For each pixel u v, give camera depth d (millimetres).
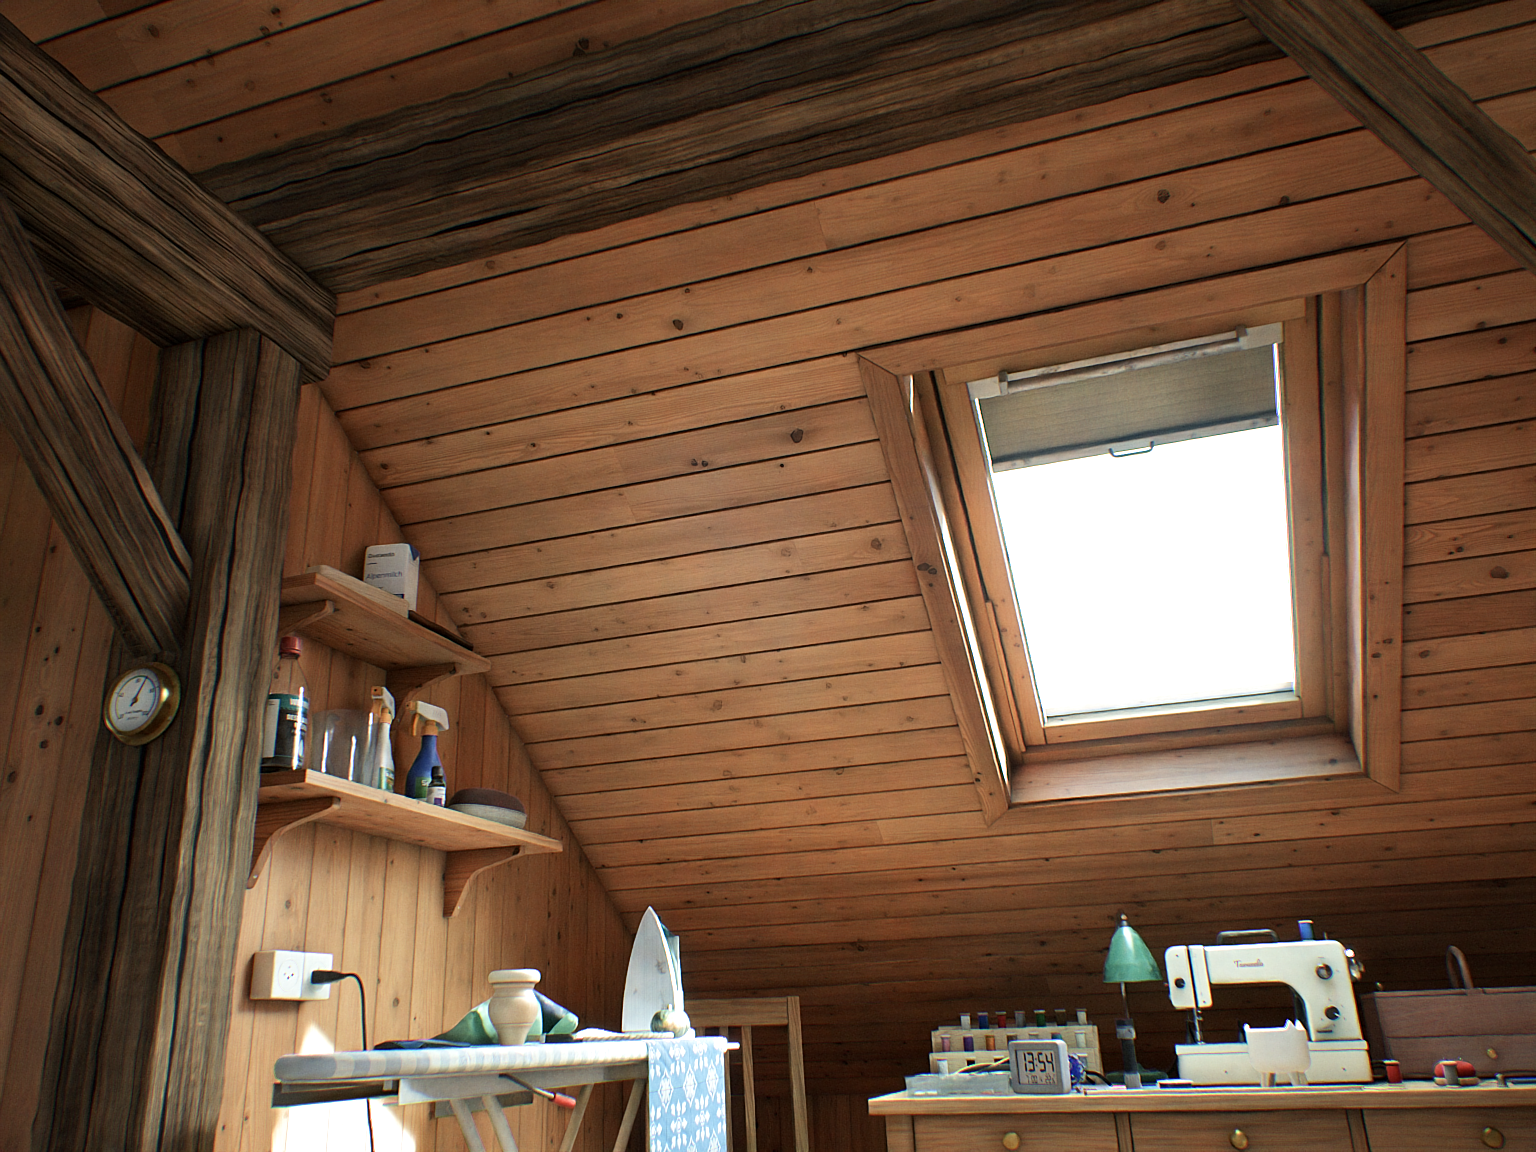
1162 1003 3215
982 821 2877
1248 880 2868
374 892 2314
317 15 1932
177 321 1938
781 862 3082
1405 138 1635
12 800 1841
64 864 1766
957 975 3271
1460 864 2732
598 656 2724
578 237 2102
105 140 1706
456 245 2057
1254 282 1965
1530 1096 2105
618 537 2503
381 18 1920
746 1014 3020
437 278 2191
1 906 1779
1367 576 2282
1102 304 2026
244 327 1961
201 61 2007
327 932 2169
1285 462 2340
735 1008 3022
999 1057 2856
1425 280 1934
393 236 2029
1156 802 2736
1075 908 3024
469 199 1944
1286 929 2957
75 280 1829
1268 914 2931
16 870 1792
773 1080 3749
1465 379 2026
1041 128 1875
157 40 1995
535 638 2718
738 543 2467
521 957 2794
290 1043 2039
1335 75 1621
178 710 1732
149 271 1815
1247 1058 2441
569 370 2271
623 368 2251
